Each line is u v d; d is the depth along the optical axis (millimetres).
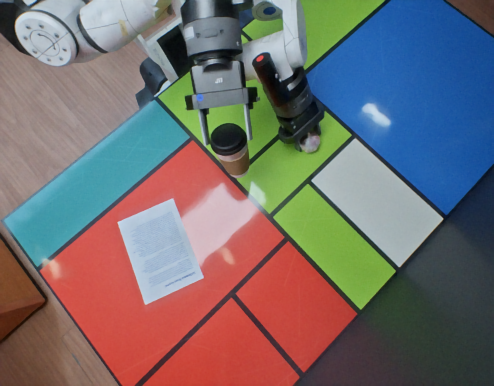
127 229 649
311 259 630
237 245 639
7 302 1115
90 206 663
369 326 542
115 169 684
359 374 454
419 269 567
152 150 694
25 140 1539
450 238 570
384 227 645
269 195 665
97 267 631
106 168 684
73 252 639
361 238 640
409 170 675
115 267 631
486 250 458
